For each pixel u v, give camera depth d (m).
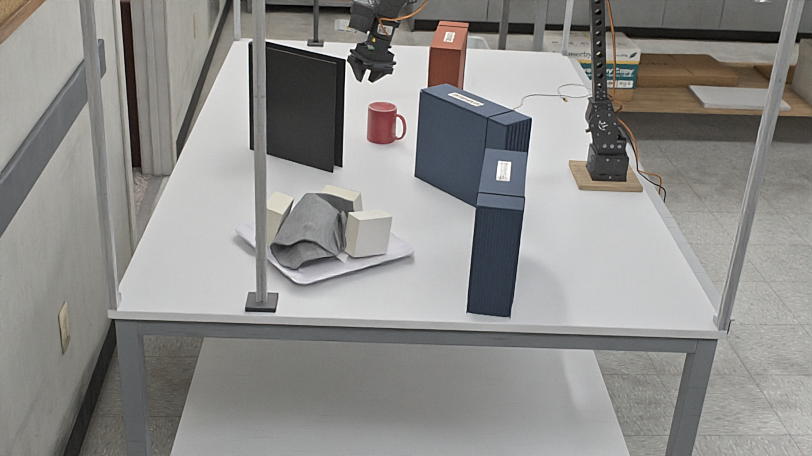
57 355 2.450
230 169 2.543
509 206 1.866
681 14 6.712
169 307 1.931
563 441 2.467
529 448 2.436
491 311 1.956
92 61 1.692
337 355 2.753
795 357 3.301
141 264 2.076
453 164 2.431
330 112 2.487
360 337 1.962
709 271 3.815
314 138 2.541
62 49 2.451
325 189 2.236
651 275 2.154
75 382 2.640
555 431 2.501
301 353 2.752
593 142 2.600
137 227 3.881
